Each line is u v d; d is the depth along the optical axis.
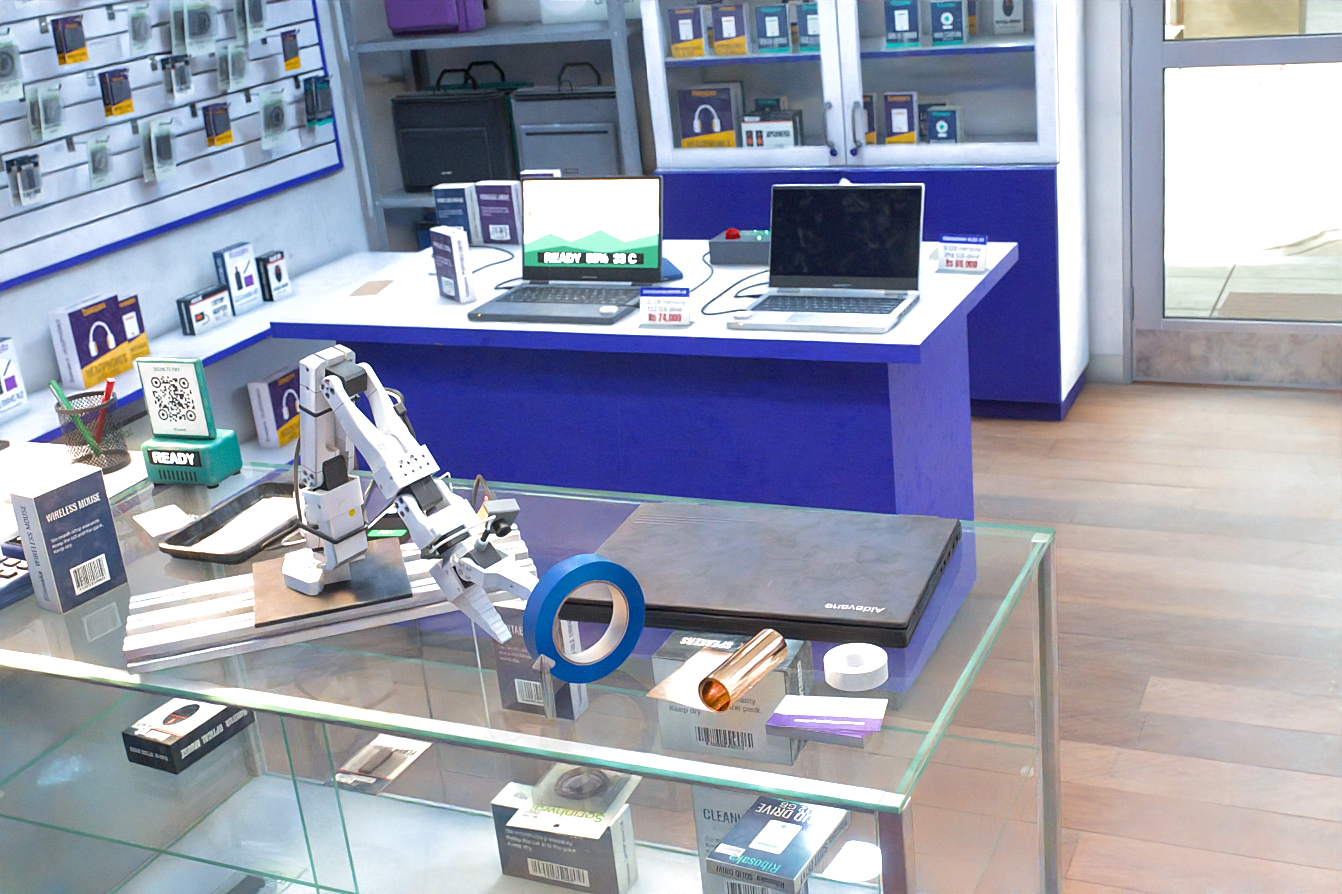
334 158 5.169
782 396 3.016
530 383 3.248
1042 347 4.488
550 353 3.202
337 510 1.631
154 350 4.402
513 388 3.270
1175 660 3.265
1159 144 4.562
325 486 1.624
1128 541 3.811
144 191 4.425
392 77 5.458
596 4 4.979
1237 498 3.977
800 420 3.018
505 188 3.759
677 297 3.011
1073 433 4.501
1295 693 3.099
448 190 3.818
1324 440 4.269
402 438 1.562
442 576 1.550
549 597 1.452
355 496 1.648
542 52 5.271
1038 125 4.319
